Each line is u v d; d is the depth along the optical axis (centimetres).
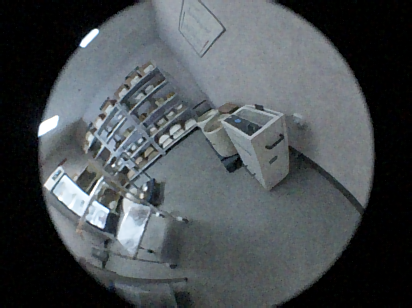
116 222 180.0
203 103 272.9
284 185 74.5
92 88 134.2
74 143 184.0
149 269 69.6
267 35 29.4
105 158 259.7
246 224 71.6
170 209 126.8
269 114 50.9
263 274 36.3
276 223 59.0
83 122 182.0
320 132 43.7
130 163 296.1
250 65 62.5
